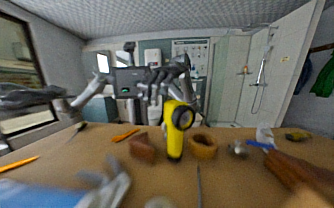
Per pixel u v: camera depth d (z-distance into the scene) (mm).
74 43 1881
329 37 1180
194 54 1773
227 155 274
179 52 1838
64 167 236
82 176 192
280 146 296
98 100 1884
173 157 249
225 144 327
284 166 180
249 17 1449
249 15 1404
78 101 693
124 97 765
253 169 221
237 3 1191
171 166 247
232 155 273
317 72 1303
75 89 1952
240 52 1715
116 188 165
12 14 1062
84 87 2183
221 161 254
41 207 115
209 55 1802
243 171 218
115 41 2070
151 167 245
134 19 1530
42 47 1363
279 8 1234
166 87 222
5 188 138
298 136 306
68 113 637
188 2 1203
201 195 174
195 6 1270
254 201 157
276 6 1203
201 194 176
